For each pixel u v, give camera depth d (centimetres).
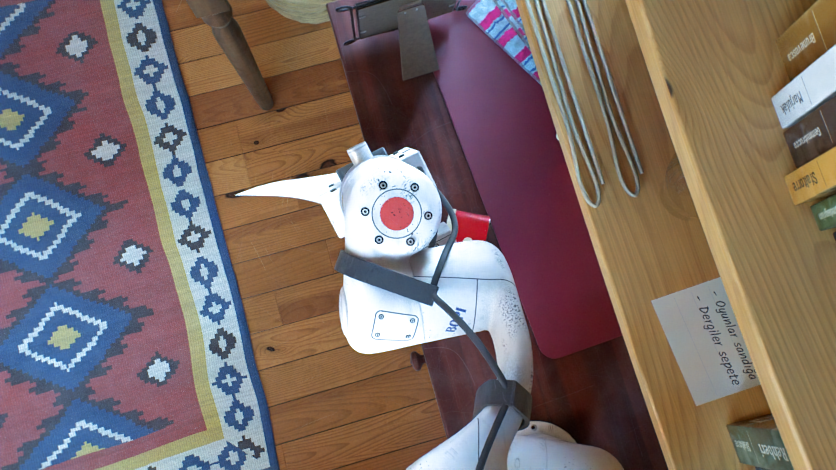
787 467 71.3
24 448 194.6
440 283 66.9
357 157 75.4
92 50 211.4
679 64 57.4
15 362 198.0
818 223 55.1
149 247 202.7
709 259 85.4
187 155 206.8
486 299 67.3
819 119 51.9
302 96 210.0
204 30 213.0
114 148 207.1
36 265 201.9
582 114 88.1
